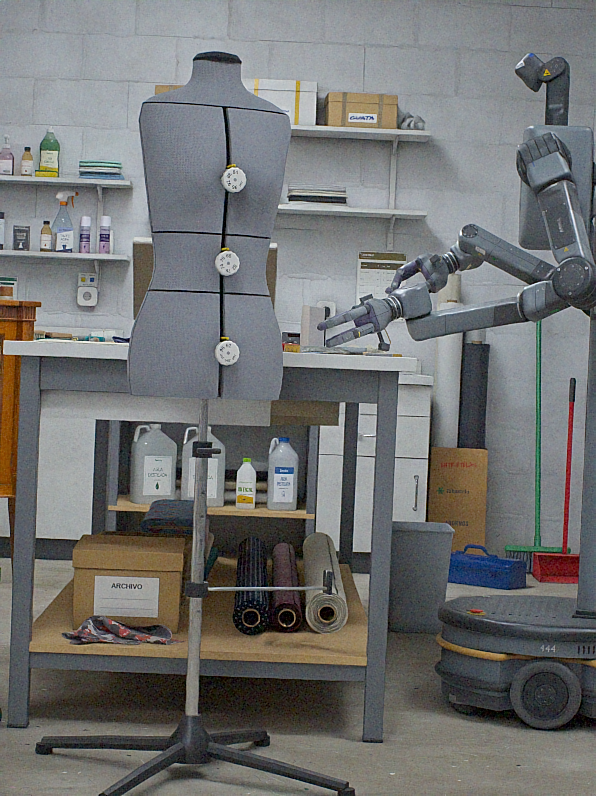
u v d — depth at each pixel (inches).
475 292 317.31
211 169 145.84
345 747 165.26
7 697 181.36
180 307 146.73
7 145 311.88
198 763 150.08
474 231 202.74
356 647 173.10
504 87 316.42
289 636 178.02
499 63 316.29
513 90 316.46
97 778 149.39
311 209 306.30
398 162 316.53
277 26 315.65
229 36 315.61
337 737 169.41
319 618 180.42
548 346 317.72
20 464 166.67
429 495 306.89
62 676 194.06
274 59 315.80
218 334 146.99
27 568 166.93
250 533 317.89
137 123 315.81
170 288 147.21
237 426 317.42
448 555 234.44
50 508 294.28
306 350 189.97
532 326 317.57
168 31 315.48
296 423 248.82
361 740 168.54
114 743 154.11
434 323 176.96
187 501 236.94
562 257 171.38
